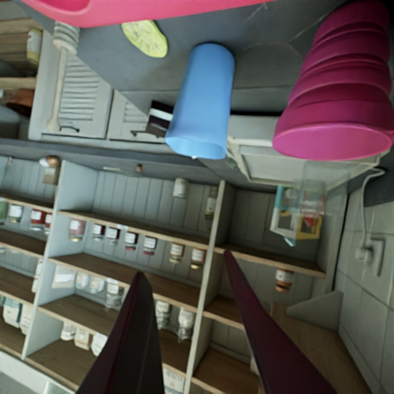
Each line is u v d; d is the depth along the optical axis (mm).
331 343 673
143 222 1501
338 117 147
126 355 69
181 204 1428
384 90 158
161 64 275
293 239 654
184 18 206
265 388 51
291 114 168
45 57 1260
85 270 1309
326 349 633
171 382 1126
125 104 1030
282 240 1206
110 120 1054
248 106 336
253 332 61
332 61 160
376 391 485
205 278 1052
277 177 538
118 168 1325
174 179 1379
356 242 720
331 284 878
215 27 209
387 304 484
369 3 163
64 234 1501
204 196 1378
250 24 200
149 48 245
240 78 274
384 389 458
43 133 1246
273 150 337
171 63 270
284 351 55
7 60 1858
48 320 1505
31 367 1368
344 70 154
